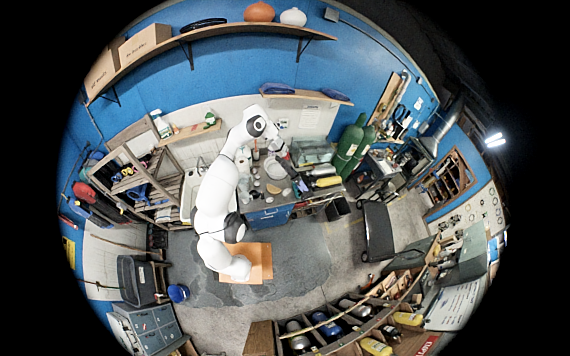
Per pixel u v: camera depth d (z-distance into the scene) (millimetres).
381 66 625
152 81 343
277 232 1803
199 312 947
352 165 1641
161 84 408
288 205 1205
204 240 361
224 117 871
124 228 803
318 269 1553
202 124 807
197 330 738
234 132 474
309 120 1138
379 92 912
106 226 374
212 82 596
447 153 1257
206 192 314
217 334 793
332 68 692
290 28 297
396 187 2204
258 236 1738
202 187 321
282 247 1691
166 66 325
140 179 600
